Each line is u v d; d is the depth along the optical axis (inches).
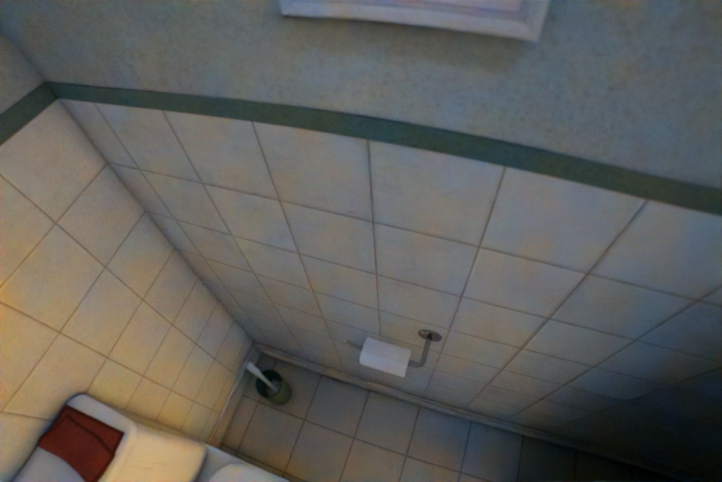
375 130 15.40
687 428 30.11
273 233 25.92
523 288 21.06
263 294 37.18
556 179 14.15
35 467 23.46
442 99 13.23
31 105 19.75
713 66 9.05
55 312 24.19
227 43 14.17
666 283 16.41
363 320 33.55
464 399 44.77
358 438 51.34
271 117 16.75
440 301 25.74
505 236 18.01
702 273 15.06
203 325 43.22
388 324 32.34
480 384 37.91
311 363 54.68
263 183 21.39
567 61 10.45
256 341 56.66
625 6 8.73
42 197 21.71
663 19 8.65
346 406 54.06
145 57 16.13
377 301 29.20
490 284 21.91
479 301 23.96
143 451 26.42
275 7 12.27
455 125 13.95
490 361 31.77
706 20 8.37
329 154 17.61
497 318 25.01
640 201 13.38
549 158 13.44
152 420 36.90
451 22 10.17
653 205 13.28
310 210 22.03
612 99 10.81
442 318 27.83
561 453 47.49
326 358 49.88
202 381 45.24
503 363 31.22
